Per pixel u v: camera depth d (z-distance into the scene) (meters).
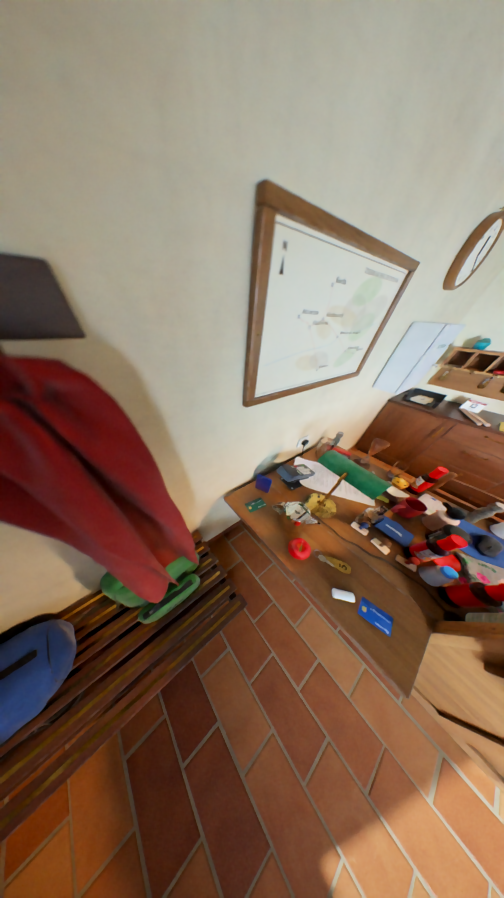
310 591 0.612
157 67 0.190
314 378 0.723
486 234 0.770
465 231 0.721
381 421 1.910
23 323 0.226
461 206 0.611
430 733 0.754
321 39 0.239
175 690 0.808
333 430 1.373
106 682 0.586
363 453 2.258
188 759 0.688
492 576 0.662
